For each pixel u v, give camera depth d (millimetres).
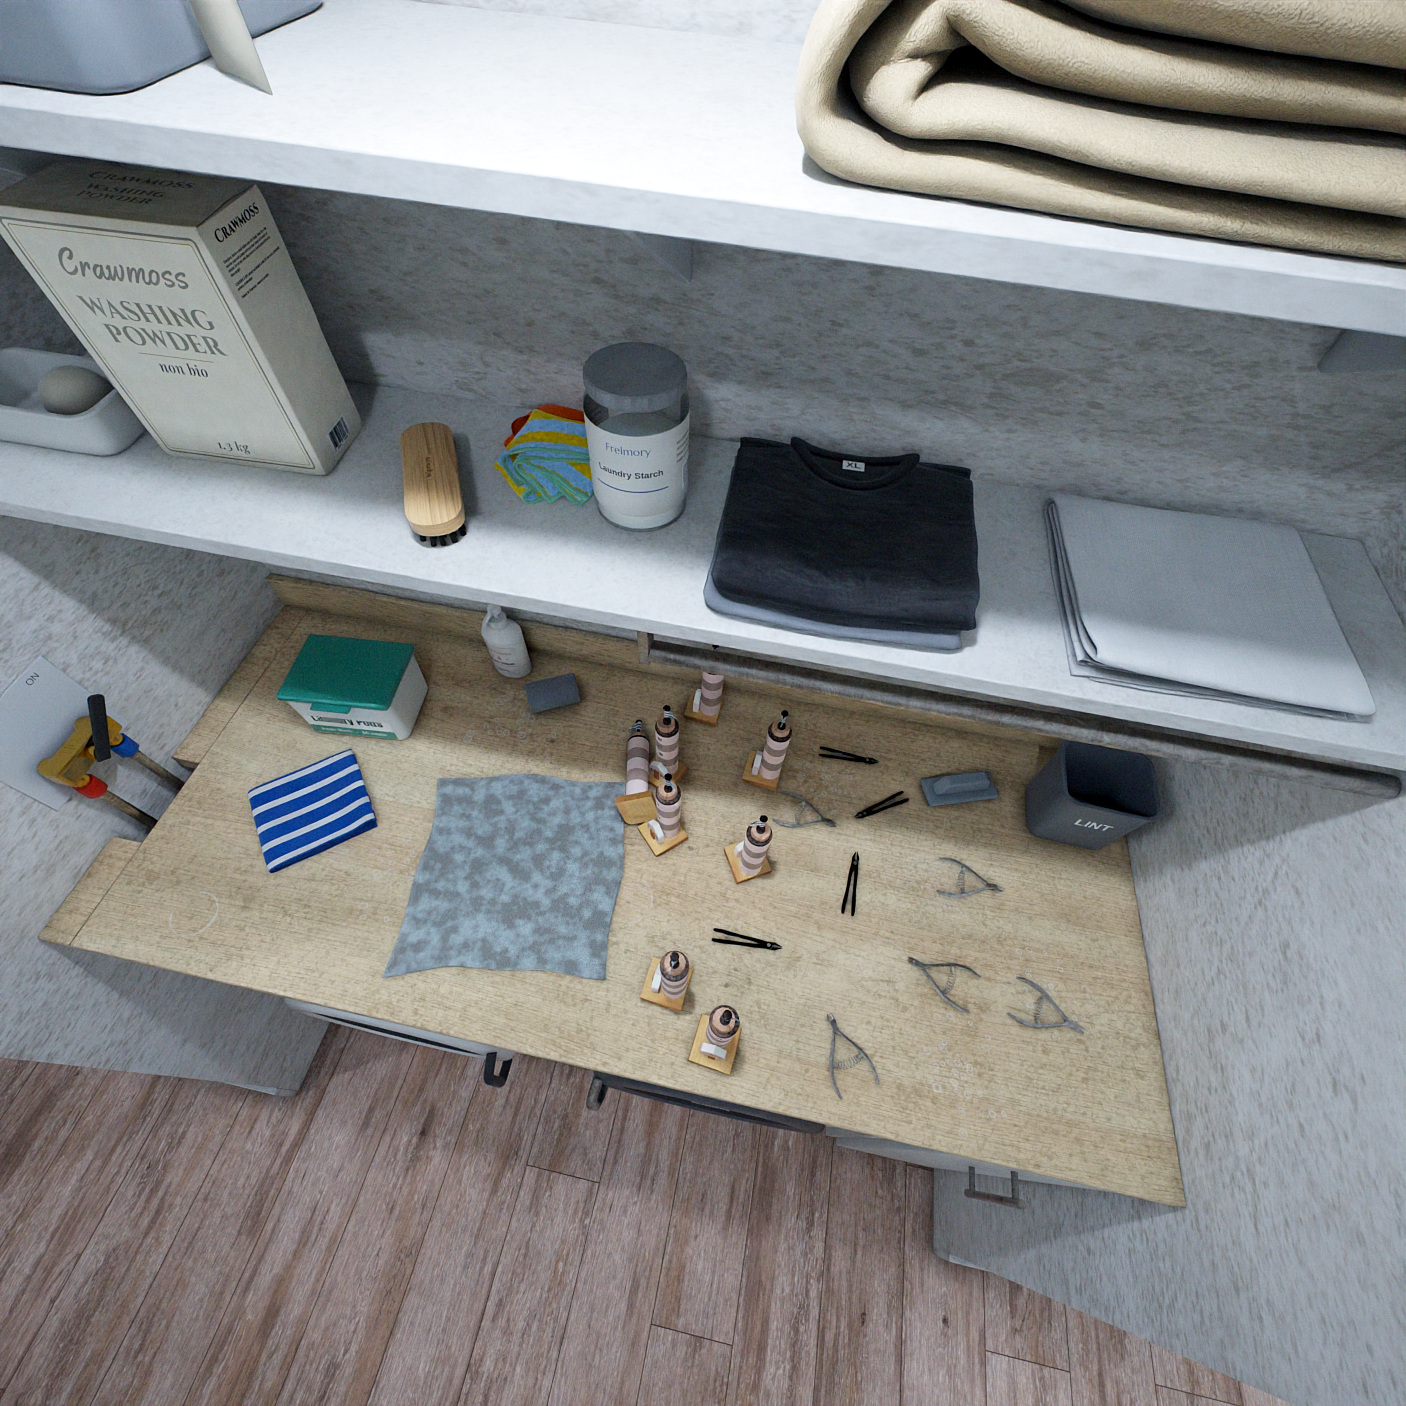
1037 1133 825
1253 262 317
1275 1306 659
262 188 655
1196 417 659
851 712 1161
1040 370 651
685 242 584
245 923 925
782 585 605
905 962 932
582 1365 1354
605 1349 1369
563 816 1027
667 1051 858
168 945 905
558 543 675
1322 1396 599
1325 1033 662
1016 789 1090
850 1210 1512
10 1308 1367
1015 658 616
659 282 654
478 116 383
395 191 363
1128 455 704
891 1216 1509
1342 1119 629
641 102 407
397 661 1041
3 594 790
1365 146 299
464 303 711
